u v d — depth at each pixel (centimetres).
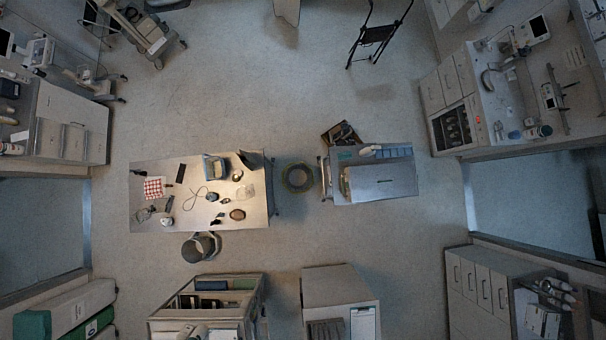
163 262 217.4
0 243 215.2
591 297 113.8
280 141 235.2
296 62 247.2
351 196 130.9
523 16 141.7
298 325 211.6
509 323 134.7
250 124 237.1
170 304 156.8
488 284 154.4
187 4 256.8
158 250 218.9
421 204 228.9
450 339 208.2
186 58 247.0
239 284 198.7
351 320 129.5
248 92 241.8
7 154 139.8
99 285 194.0
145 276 215.0
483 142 154.2
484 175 233.9
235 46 249.3
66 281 183.3
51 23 181.9
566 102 122.9
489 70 153.5
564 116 122.6
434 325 212.3
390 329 211.7
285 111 239.3
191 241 201.6
